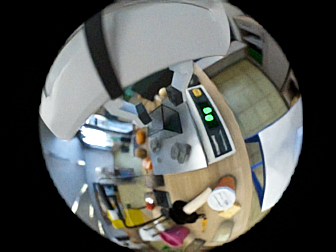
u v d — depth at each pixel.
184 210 0.179
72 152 1.344
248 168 0.156
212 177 0.234
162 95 0.271
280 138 0.098
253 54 0.519
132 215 1.159
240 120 0.861
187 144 0.234
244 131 0.794
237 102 0.924
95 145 3.724
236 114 0.916
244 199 0.111
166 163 0.272
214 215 0.149
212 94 0.315
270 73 0.378
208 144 0.215
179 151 0.218
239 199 0.126
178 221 0.144
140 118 0.072
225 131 0.218
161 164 0.287
